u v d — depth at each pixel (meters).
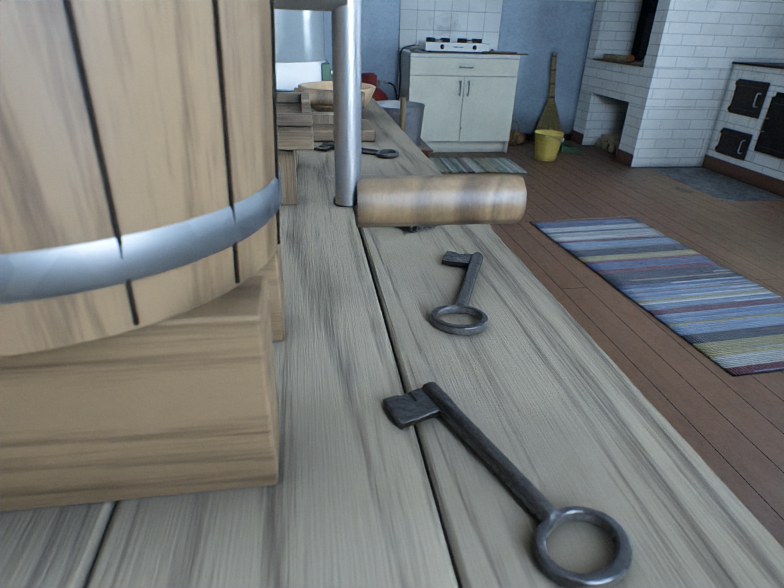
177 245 0.197
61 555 0.219
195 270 0.209
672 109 4.112
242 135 0.211
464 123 4.435
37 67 0.148
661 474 0.269
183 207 0.194
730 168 4.086
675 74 3.987
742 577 0.220
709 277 2.403
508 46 4.746
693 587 0.215
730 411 1.569
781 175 3.657
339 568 0.218
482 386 0.330
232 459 0.242
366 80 4.360
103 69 0.158
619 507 0.250
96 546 0.226
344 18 0.235
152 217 0.187
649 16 4.471
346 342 0.370
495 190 0.280
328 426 0.293
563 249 2.667
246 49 0.202
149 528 0.232
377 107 1.365
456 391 0.324
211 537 0.229
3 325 0.176
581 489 0.259
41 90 0.151
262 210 0.237
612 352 1.835
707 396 1.630
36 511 0.238
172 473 0.241
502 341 0.377
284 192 0.627
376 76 4.346
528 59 4.825
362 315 0.404
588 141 5.020
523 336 0.384
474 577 0.216
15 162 0.155
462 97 4.333
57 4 0.145
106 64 0.158
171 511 0.240
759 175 3.827
